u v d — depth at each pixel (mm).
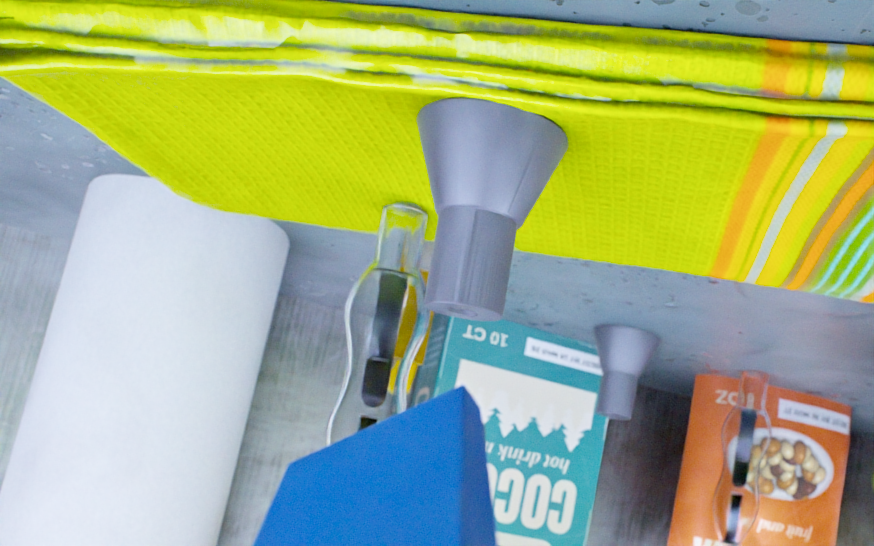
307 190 328
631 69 202
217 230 399
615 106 204
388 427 79
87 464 371
